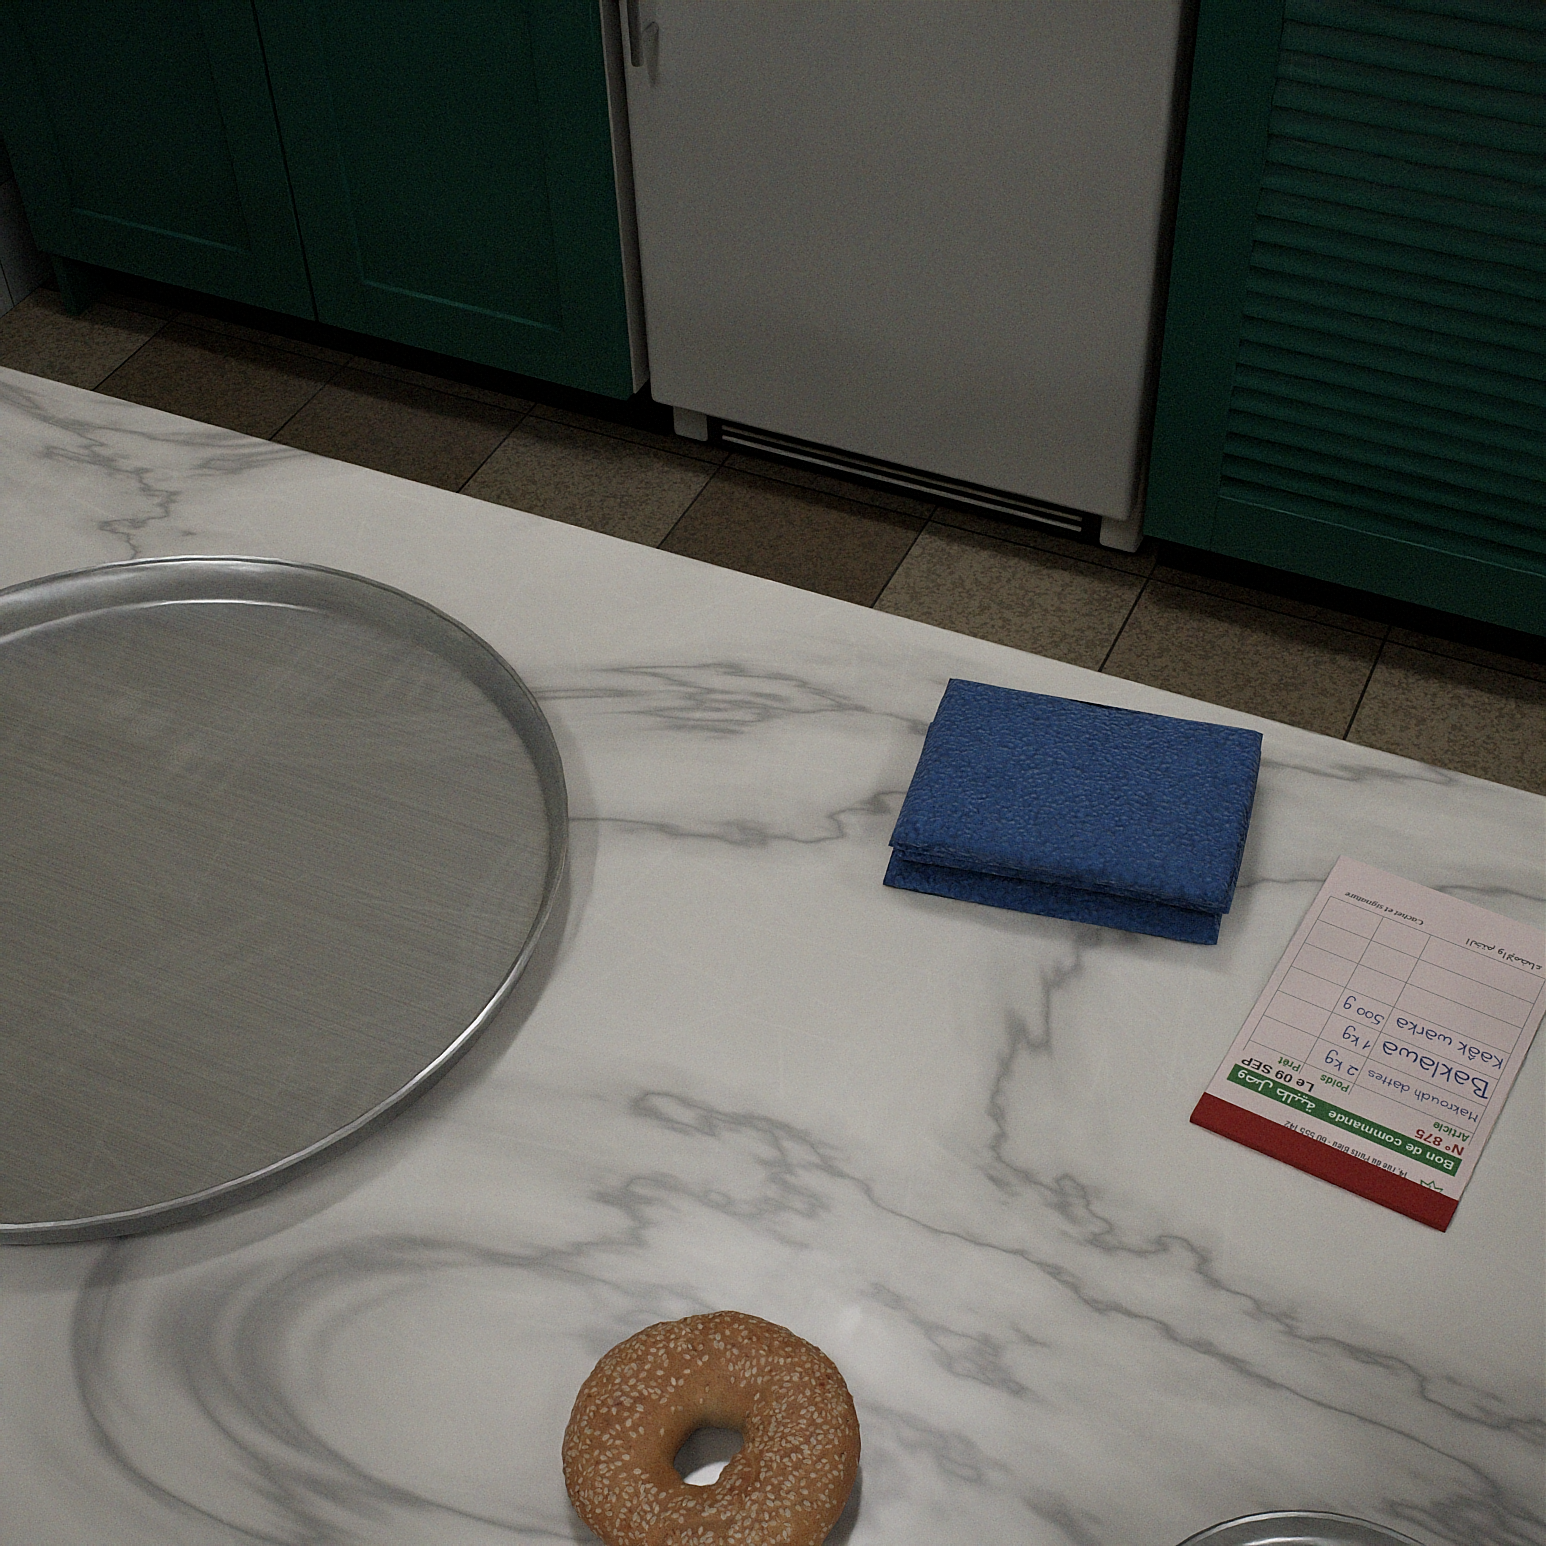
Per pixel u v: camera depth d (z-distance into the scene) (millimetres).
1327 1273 732
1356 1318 720
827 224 2212
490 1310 732
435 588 986
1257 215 1998
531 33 2193
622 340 2412
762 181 2211
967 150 2088
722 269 2305
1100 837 829
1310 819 874
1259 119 1927
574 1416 682
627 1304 732
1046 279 2145
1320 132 1915
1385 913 835
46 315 2800
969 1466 688
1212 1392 703
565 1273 741
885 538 2447
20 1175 772
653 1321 727
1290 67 1889
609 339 2415
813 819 882
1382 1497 677
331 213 2467
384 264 2495
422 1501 686
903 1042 803
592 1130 781
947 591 2382
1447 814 873
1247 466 2178
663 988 824
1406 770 891
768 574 2410
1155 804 842
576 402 2611
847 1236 747
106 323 2784
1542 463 2039
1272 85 1902
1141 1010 810
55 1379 719
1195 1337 717
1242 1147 768
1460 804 877
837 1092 789
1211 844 830
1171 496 2232
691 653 952
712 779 899
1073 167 2052
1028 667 939
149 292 2801
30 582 963
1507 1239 739
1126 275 2104
